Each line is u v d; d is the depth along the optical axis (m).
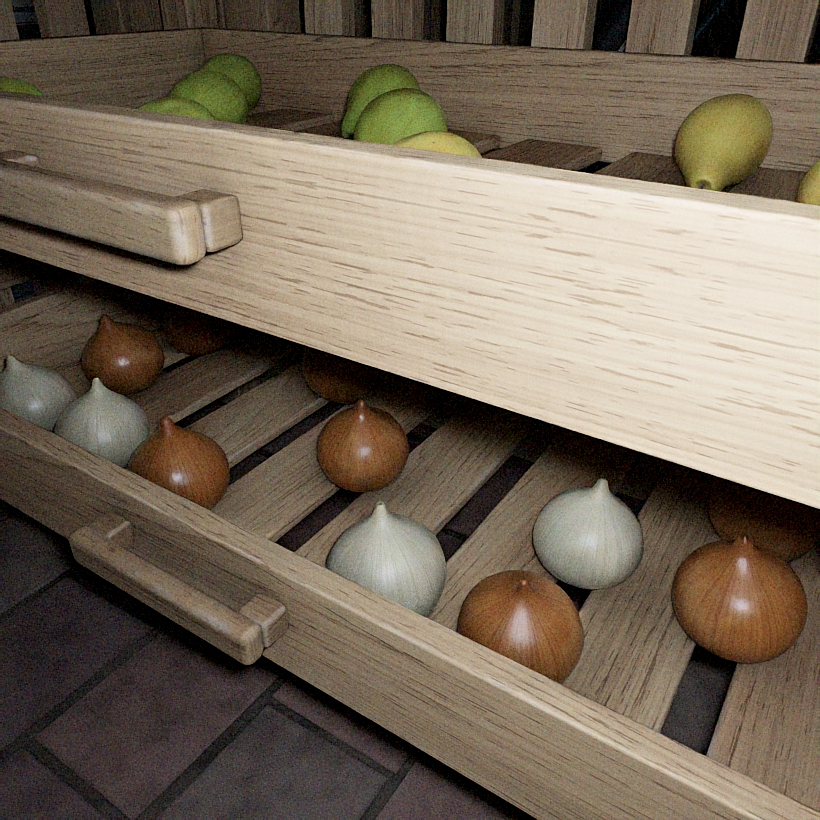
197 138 0.260
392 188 0.224
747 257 0.176
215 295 0.292
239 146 0.251
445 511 0.499
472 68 0.577
